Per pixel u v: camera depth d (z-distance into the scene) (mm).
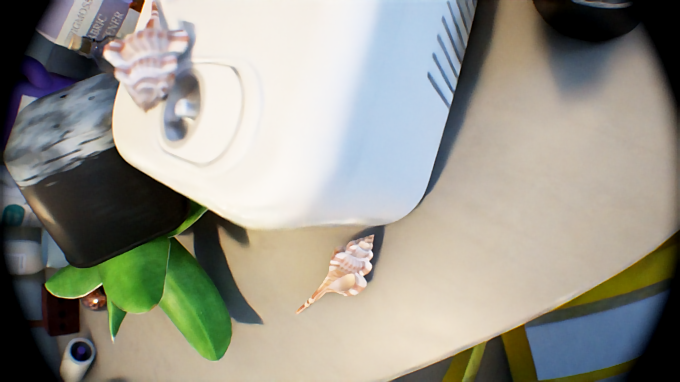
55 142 129
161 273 186
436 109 130
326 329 187
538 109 138
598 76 125
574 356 601
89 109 147
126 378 324
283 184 76
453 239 154
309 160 74
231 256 239
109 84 166
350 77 74
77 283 185
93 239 165
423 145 128
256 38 85
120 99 133
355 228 184
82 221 156
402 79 95
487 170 148
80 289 184
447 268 154
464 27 135
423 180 141
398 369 161
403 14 85
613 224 118
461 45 138
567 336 615
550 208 132
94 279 187
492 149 148
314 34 73
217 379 236
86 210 154
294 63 76
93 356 372
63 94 162
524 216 138
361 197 98
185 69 102
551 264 130
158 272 185
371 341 171
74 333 411
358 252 161
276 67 79
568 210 128
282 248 212
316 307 193
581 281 122
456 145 157
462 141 156
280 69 78
